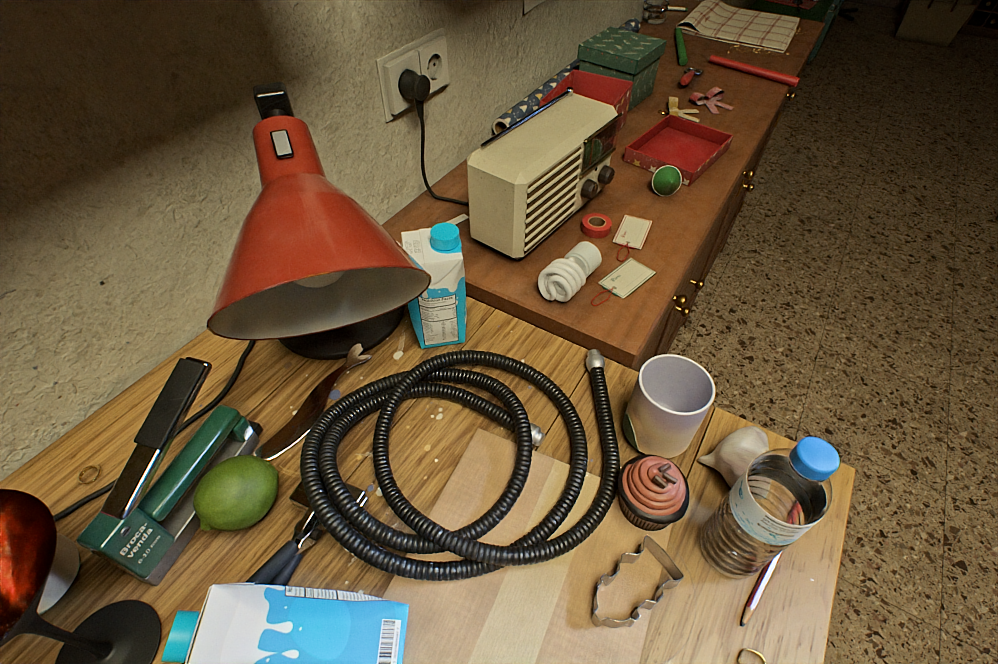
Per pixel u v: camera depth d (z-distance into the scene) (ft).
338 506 1.456
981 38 12.708
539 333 2.110
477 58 3.026
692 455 1.750
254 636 1.068
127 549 1.312
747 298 6.504
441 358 1.888
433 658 1.336
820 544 1.555
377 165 2.652
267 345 2.052
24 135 1.398
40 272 1.557
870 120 9.753
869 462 5.003
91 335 1.760
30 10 1.310
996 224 7.601
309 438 1.609
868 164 8.690
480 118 3.310
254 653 1.055
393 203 2.889
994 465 4.996
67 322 1.678
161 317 1.955
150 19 1.542
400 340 2.078
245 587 1.134
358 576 1.481
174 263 1.914
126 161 1.639
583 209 2.914
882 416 5.355
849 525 4.589
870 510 4.683
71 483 1.659
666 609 1.432
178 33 1.621
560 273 2.293
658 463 1.500
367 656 1.150
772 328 6.166
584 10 3.964
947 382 5.657
